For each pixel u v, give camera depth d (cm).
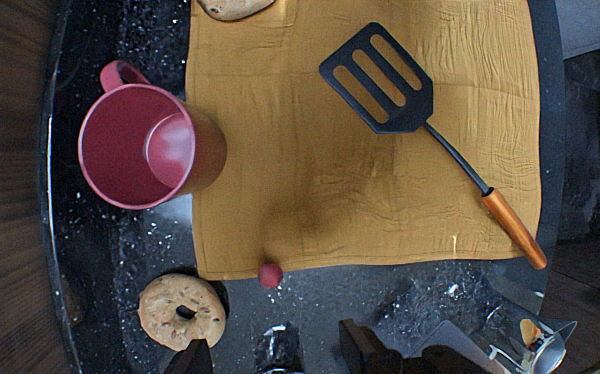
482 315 30.6
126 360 26.6
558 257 104.5
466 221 28.9
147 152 24.8
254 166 26.2
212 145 20.1
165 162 25.0
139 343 26.6
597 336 44.5
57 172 17.7
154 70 24.4
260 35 25.1
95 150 17.0
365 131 26.9
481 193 28.8
